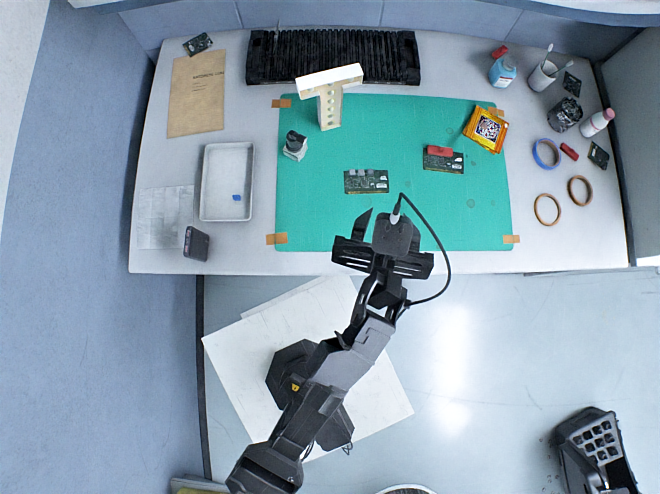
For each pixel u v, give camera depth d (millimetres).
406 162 896
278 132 905
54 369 629
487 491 1558
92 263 816
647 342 1664
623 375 1639
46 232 633
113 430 825
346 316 939
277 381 906
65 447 625
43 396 584
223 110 915
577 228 878
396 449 1600
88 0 470
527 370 1652
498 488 1559
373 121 911
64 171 687
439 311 1695
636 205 864
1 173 503
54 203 658
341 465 1588
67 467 622
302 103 917
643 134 815
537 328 1682
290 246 865
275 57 909
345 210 878
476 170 895
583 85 945
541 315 1691
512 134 913
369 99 920
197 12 864
